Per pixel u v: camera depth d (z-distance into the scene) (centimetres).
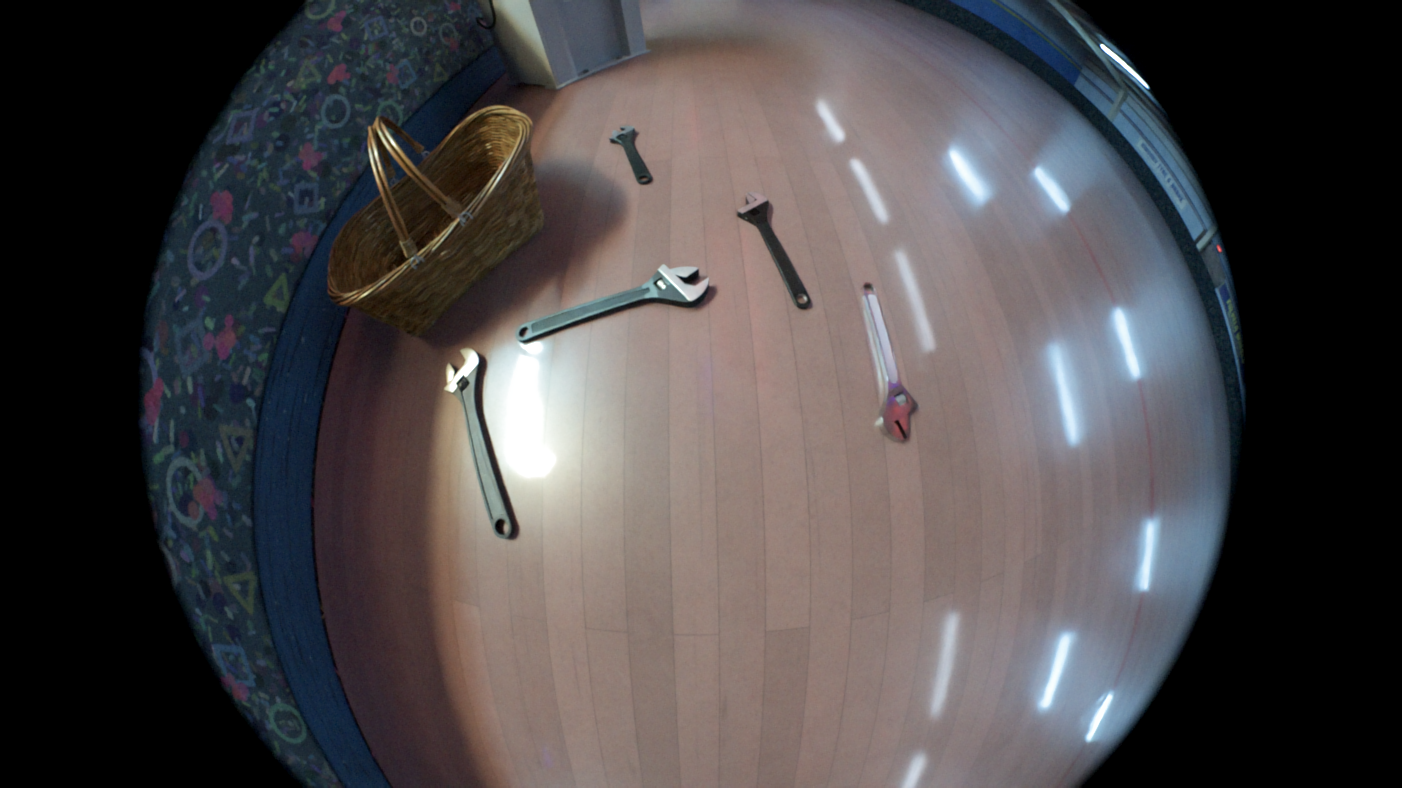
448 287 46.8
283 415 36.9
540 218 53.4
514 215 46.6
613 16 66.8
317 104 20.4
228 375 19.4
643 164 58.0
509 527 39.4
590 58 79.3
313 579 36.2
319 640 29.6
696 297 46.6
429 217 55.9
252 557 19.0
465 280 49.6
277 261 29.2
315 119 22.8
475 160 54.3
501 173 36.9
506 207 43.5
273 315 31.1
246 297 22.2
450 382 45.7
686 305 47.6
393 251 53.4
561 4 51.8
